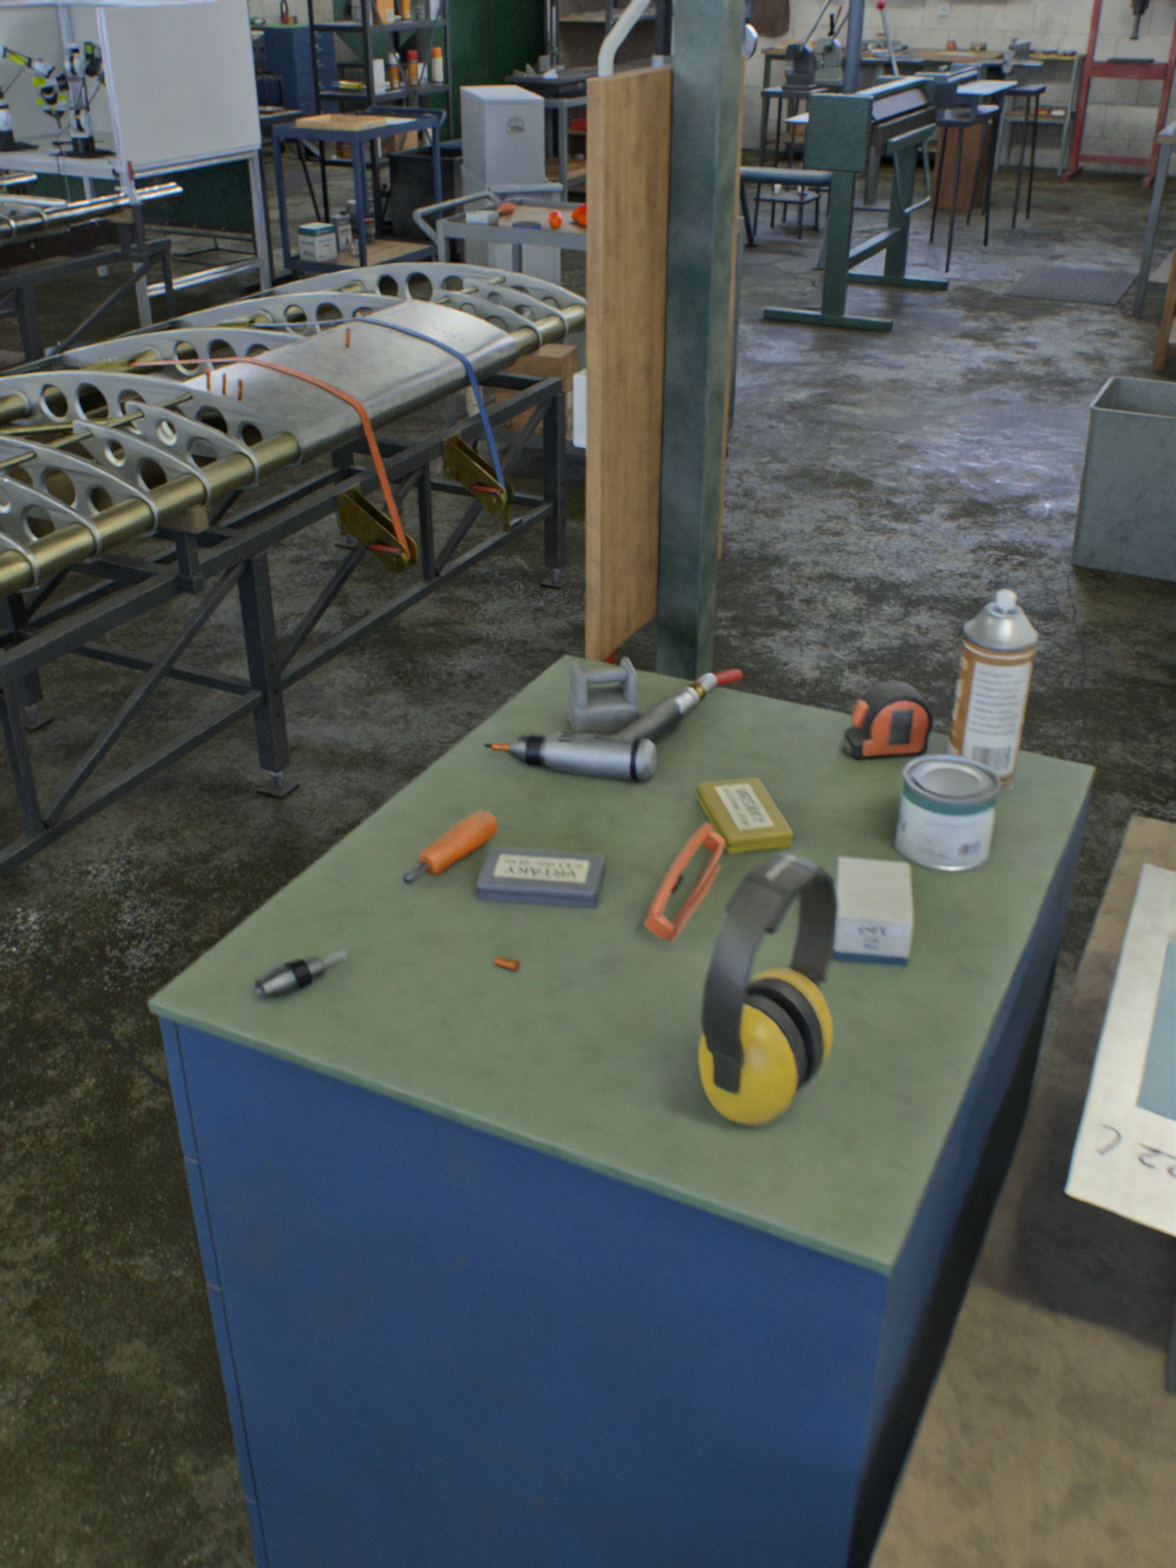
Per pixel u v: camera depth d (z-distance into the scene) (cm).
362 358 348.9
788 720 159.7
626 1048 113.0
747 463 557.7
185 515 287.4
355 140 751.0
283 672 339.6
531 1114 106.7
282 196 784.9
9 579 250.3
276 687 332.6
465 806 144.0
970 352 703.9
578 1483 121.9
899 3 1239.5
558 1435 120.1
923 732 151.1
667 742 155.3
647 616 194.1
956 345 715.6
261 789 344.9
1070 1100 137.6
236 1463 194.7
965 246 937.4
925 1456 105.5
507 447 574.1
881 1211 98.7
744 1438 109.7
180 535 290.8
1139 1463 105.1
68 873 315.7
